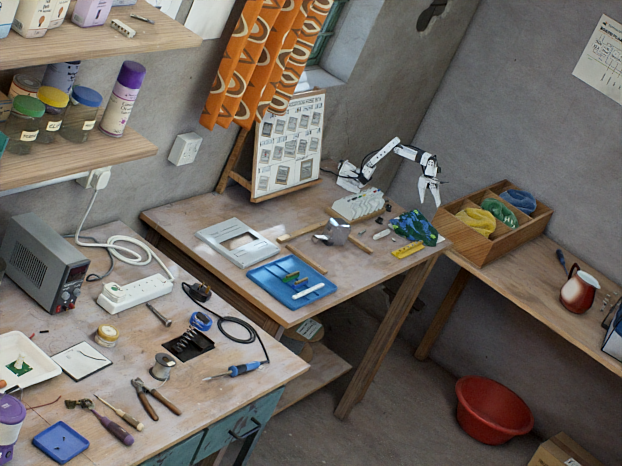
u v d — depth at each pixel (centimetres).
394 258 427.0
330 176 465.2
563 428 538.5
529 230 500.4
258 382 327.5
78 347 305.2
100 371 301.8
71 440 274.2
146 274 350.6
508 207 504.3
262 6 351.8
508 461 516.4
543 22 509.6
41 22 247.0
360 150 504.9
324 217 431.6
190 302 347.8
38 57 241.1
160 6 323.4
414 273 461.9
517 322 540.8
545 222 518.2
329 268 399.8
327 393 503.8
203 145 389.7
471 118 534.3
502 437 516.8
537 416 543.9
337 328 553.5
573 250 521.7
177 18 334.6
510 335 543.6
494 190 518.8
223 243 383.9
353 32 449.1
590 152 510.0
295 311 366.4
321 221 424.8
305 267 392.1
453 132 539.7
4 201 315.3
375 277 408.2
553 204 522.5
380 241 434.1
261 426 331.6
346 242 421.8
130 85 290.6
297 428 473.2
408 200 556.9
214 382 318.8
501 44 521.0
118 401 294.5
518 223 503.3
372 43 453.1
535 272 486.1
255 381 327.3
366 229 437.8
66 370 295.0
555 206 522.2
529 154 523.8
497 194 526.8
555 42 508.7
